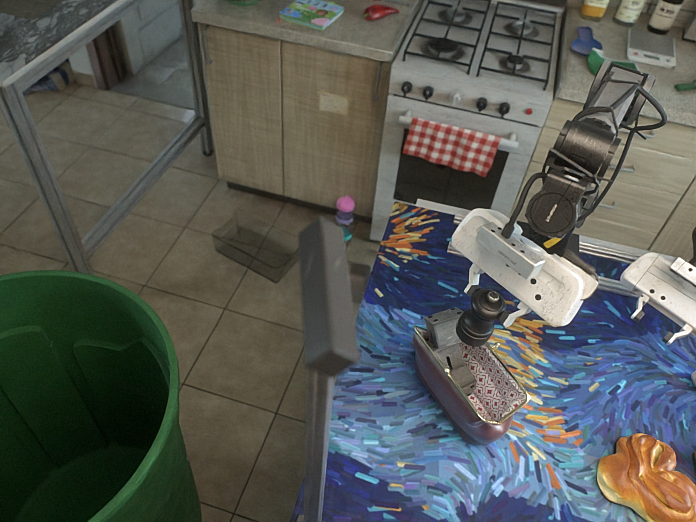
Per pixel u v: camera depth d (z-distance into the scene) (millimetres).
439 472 940
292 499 1731
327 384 499
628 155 1881
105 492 1681
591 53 1841
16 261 2275
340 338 381
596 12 2023
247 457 1808
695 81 1800
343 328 389
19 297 1283
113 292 1249
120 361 1438
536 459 964
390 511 894
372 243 2457
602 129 729
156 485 1085
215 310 2176
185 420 1877
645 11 2080
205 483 1747
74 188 2572
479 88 1788
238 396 1945
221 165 2453
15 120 1592
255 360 2042
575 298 748
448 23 1968
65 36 1656
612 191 1992
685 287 1042
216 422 1879
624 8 1999
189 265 2315
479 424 903
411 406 1016
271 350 2074
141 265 2300
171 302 2188
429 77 1811
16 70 1525
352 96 2028
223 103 2217
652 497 889
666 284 1062
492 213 823
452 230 1316
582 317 1171
